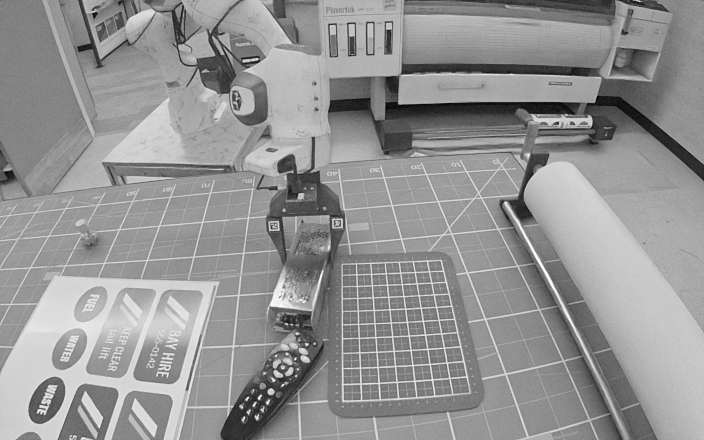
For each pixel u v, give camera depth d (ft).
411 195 2.751
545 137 9.203
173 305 2.044
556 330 1.871
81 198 2.824
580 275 1.672
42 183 7.511
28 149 7.027
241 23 2.079
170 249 2.380
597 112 10.459
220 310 2.027
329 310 2.020
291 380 1.630
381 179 2.901
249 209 2.668
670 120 8.738
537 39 7.210
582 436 1.434
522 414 1.548
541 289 2.083
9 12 6.042
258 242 2.423
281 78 1.670
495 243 2.374
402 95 7.830
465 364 1.755
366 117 9.956
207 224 2.558
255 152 1.799
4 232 2.518
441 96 7.927
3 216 2.672
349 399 1.643
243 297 2.096
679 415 1.043
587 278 1.621
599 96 10.639
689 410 1.019
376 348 1.843
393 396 1.649
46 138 7.655
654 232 6.509
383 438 1.509
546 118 7.980
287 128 1.755
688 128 8.146
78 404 1.553
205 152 3.451
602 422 1.469
